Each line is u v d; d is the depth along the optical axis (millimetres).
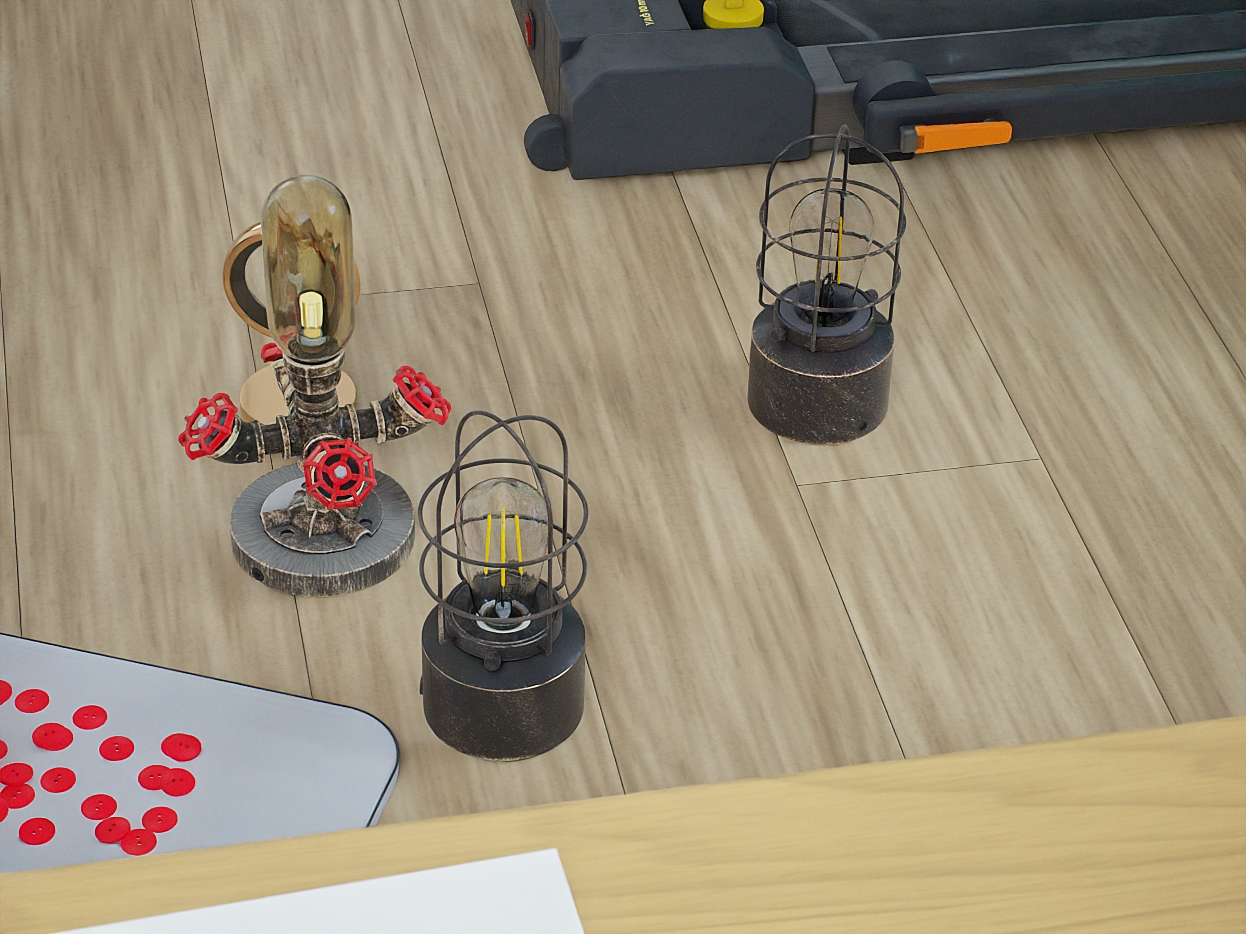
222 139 2537
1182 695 1999
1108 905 837
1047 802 870
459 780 1919
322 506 2078
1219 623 2059
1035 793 872
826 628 2046
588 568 2092
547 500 1811
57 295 2346
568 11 2478
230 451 2015
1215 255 2428
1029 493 2171
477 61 2652
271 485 2123
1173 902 838
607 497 2157
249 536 2077
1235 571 2105
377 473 2137
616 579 2083
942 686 2001
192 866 841
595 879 841
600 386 2265
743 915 831
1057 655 2029
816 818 862
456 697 1905
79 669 1964
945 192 2496
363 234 2425
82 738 1909
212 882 837
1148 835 860
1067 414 2250
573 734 1956
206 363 2278
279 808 1863
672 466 2188
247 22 2699
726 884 840
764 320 2213
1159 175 2524
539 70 2564
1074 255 2424
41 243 2404
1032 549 2120
